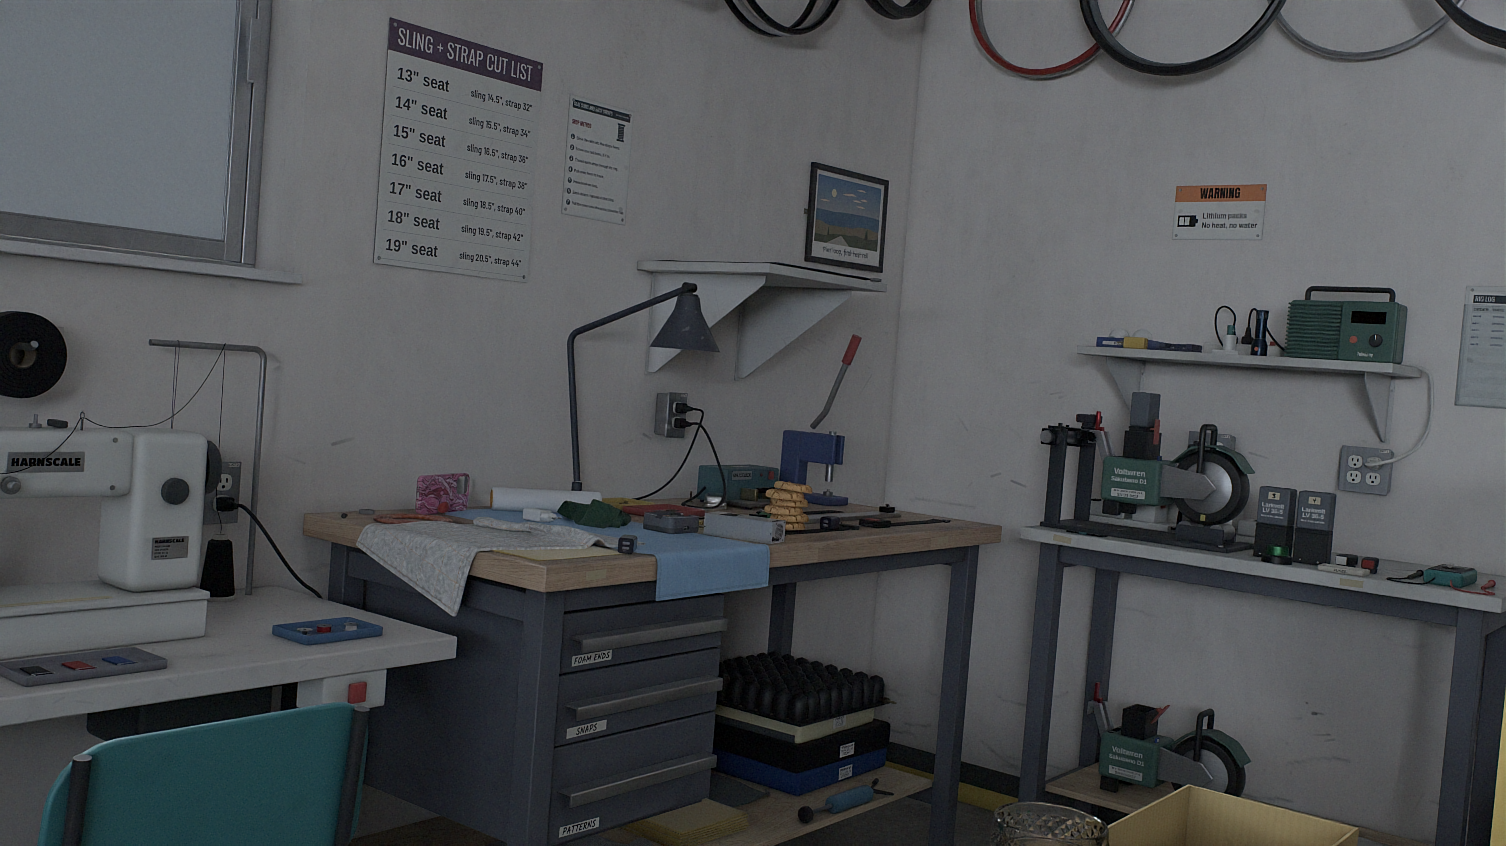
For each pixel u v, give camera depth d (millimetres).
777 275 3231
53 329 2249
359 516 2738
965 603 3510
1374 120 3514
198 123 2645
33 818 2366
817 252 3998
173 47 2594
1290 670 3617
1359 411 3523
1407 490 3449
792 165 3883
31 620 1976
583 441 3328
